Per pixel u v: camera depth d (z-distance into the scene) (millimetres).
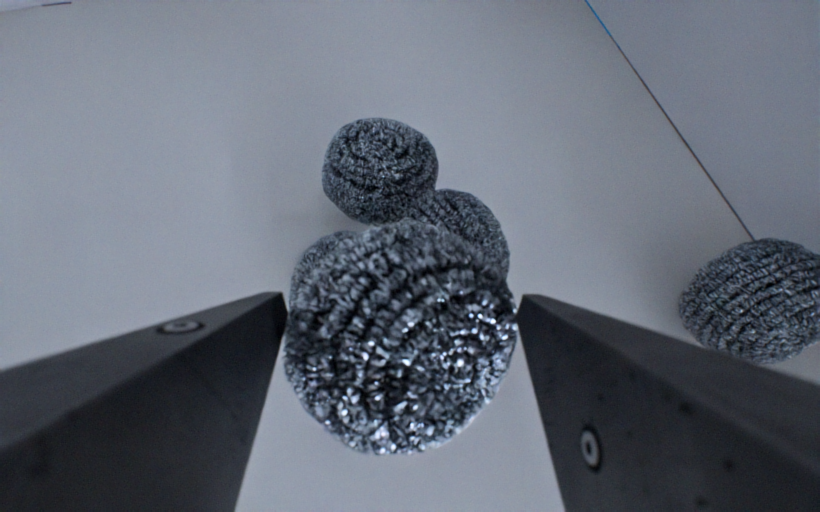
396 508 205
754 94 266
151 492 56
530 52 354
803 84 239
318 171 288
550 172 300
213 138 294
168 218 265
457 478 212
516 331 122
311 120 307
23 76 307
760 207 278
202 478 70
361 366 96
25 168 273
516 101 329
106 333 232
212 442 74
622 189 298
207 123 299
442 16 367
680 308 238
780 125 255
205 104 307
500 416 226
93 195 268
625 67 354
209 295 245
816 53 230
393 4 370
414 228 117
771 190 269
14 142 282
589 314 90
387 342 97
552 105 329
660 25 320
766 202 273
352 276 103
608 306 258
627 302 260
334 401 109
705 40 289
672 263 275
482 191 289
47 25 331
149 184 274
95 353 60
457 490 210
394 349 97
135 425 52
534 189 293
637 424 59
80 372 53
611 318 86
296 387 111
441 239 116
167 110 302
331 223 271
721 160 297
